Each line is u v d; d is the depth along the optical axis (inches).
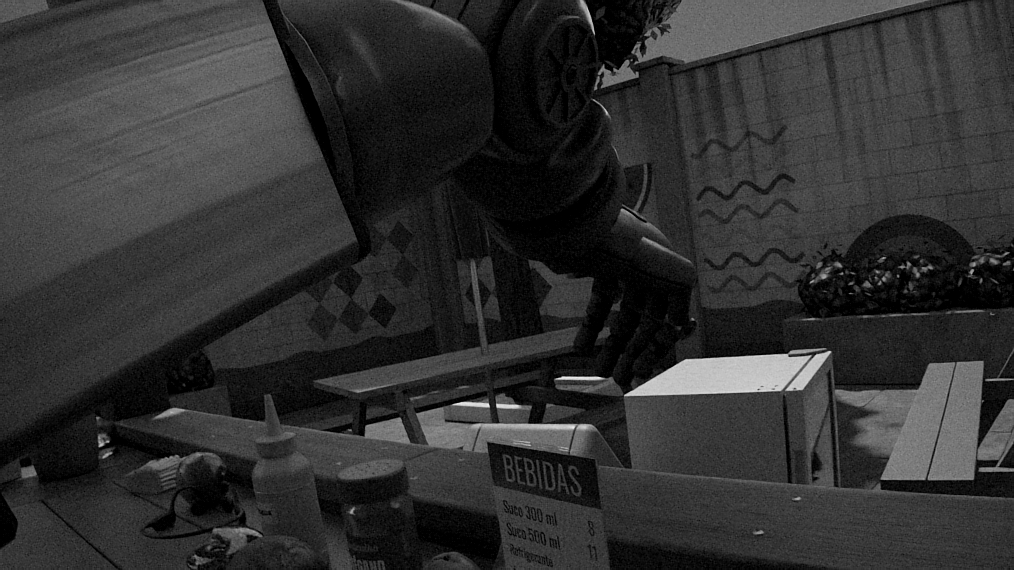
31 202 4.68
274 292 6.14
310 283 6.50
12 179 4.57
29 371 4.63
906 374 190.77
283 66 6.25
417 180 8.09
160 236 5.40
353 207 6.74
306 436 44.96
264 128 6.11
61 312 4.82
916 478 77.42
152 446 53.39
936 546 17.80
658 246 14.08
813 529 20.65
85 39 4.96
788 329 213.96
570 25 9.09
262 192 6.08
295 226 6.30
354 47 6.98
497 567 23.23
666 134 258.30
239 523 35.03
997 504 19.39
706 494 25.28
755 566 19.45
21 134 4.62
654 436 71.71
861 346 198.94
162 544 32.71
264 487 27.22
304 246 6.36
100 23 5.04
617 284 17.71
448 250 347.06
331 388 137.88
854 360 200.92
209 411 242.81
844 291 203.57
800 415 63.85
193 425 54.07
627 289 17.25
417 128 7.61
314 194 6.46
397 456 37.10
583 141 10.68
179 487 37.57
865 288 198.08
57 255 4.81
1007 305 172.11
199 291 5.63
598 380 243.78
